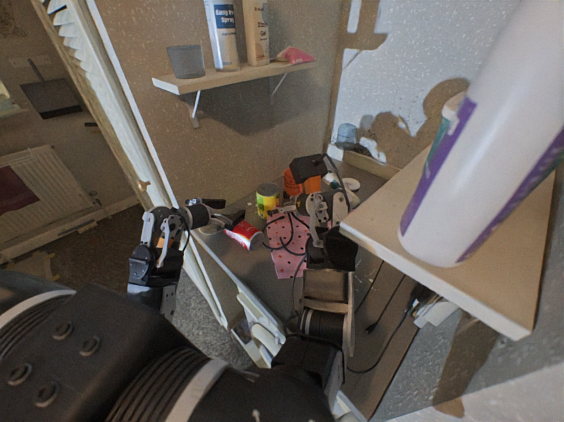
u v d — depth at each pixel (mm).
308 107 866
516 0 486
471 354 199
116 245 1843
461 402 174
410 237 180
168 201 713
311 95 846
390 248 195
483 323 215
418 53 659
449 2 563
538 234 202
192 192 679
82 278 1607
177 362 176
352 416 550
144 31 426
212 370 173
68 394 137
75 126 1666
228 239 681
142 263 402
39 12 795
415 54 665
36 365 149
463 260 168
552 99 99
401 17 647
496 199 128
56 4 590
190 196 681
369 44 741
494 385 144
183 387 157
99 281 1586
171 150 573
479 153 124
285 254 631
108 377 146
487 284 166
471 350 203
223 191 765
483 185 128
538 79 99
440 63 633
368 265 599
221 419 143
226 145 685
